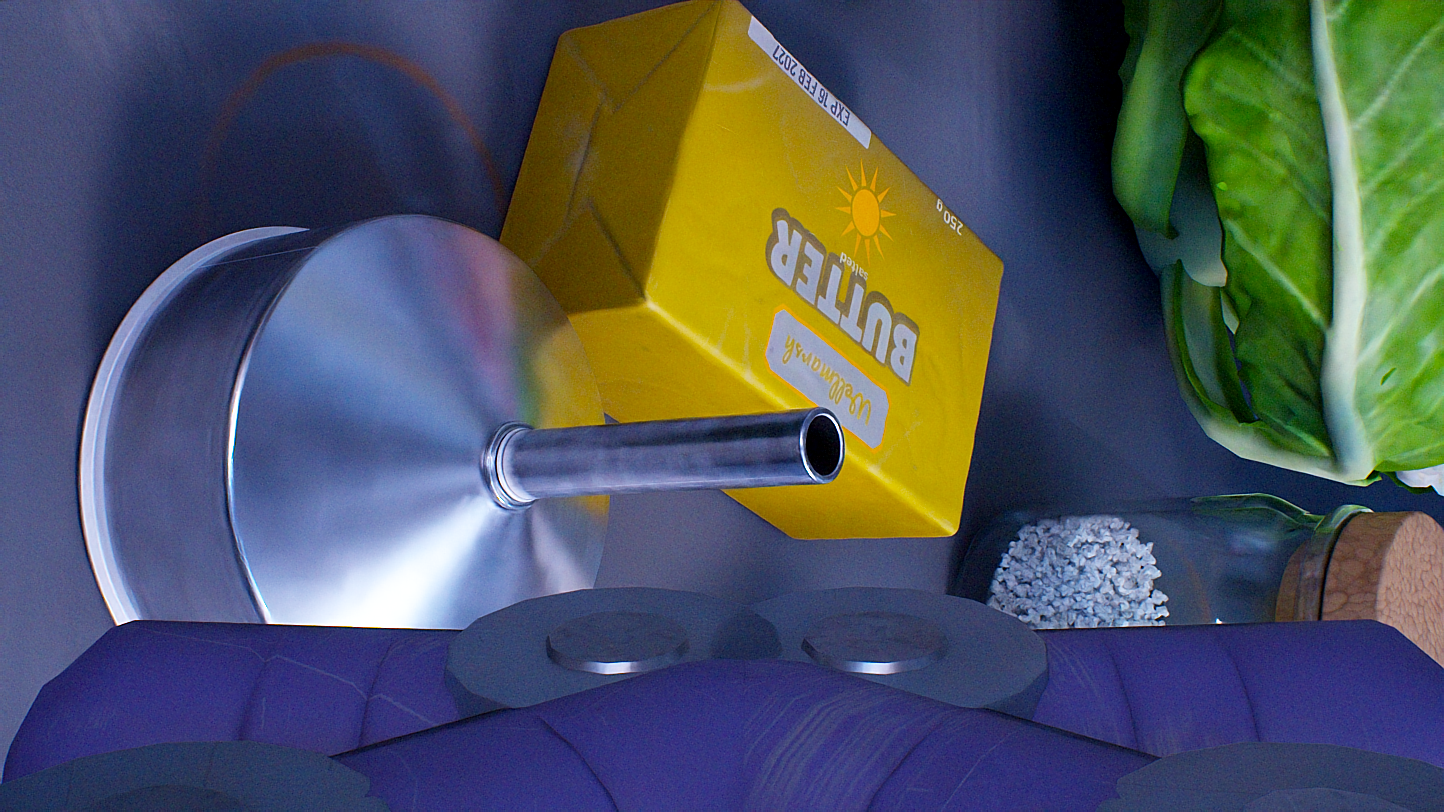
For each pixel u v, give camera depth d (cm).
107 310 26.9
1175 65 46.4
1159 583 52.5
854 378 34.3
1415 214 41.6
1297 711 10.2
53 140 26.5
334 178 30.4
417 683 10.4
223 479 24.6
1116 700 10.2
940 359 36.7
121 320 27.1
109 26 27.3
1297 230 43.0
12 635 25.4
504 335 27.6
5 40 26.0
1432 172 41.2
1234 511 56.8
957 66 46.0
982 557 45.2
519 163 33.8
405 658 10.6
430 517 25.8
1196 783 8.7
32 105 26.2
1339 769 8.9
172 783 8.8
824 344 33.6
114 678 10.6
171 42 28.1
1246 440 48.6
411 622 26.0
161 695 10.5
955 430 36.9
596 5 35.7
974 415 37.5
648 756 9.3
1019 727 9.5
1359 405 43.9
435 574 26.0
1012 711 10.0
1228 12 44.1
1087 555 43.9
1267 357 45.0
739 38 32.4
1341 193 41.8
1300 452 47.3
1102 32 52.3
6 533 25.4
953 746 9.1
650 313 30.3
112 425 26.2
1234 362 52.5
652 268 30.2
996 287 38.6
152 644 10.8
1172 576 53.1
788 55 33.5
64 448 26.2
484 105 33.2
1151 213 49.8
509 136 33.6
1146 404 52.7
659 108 31.9
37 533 25.8
